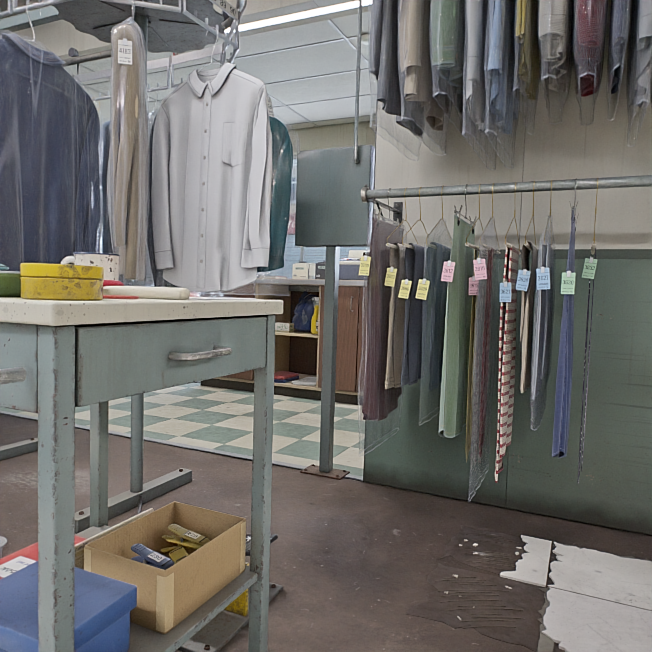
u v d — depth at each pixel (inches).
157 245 78.86
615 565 68.91
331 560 68.05
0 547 41.88
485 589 62.73
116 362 26.41
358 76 91.97
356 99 92.27
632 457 78.60
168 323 29.60
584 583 64.34
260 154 70.16
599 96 78.33
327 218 97.01
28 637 26.51
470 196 86.56
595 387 80.22
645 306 77.08
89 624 28.07
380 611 57.72
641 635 54.70
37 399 24.02
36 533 72.96
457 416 75.63
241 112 71.32
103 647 29.30
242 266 72.29
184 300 31.50
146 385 28.33
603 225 78.85
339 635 53.30
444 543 74.22
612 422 79.48
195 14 70.79
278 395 172.32
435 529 78.23
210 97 73.59
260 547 40.07
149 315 27.69
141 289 32.57
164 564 35.53
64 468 24.05
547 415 83.18
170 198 77.84
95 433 46.67
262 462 39.67
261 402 39.48
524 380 68.53
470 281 74.29
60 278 24.84
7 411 140.47
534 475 84.35
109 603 29.45
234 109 72.41
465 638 53.76
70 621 24.79
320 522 79.10
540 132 81.83
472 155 86.15
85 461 103.01
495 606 59.46
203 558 35.87
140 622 33.60
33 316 23.14
